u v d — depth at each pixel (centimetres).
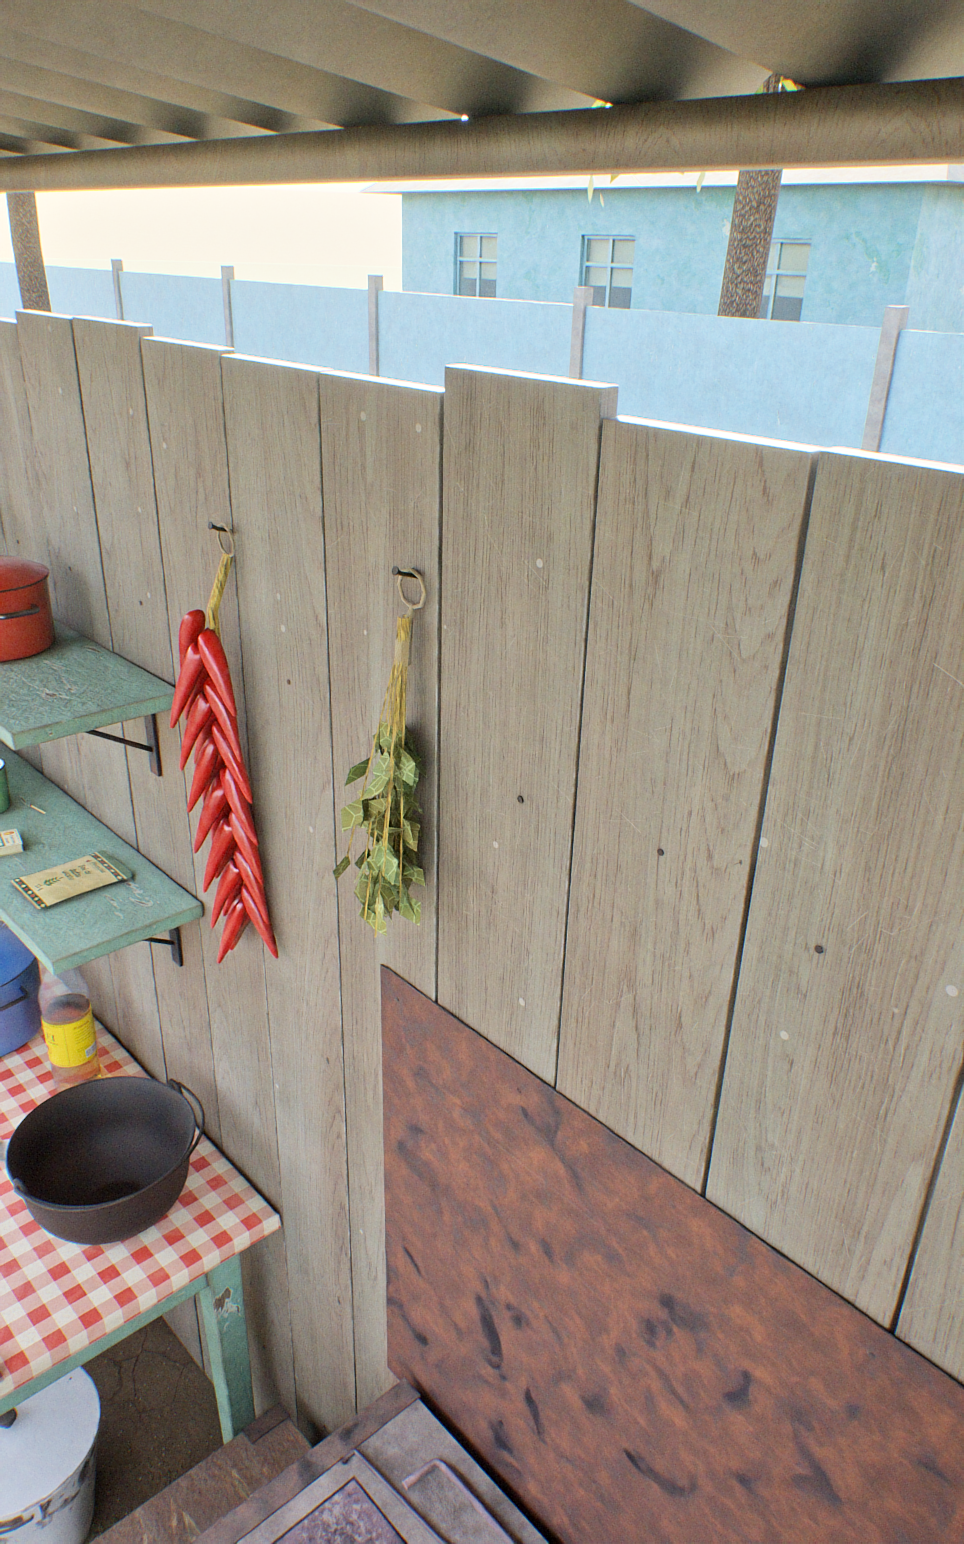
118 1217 151.6
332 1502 131.5
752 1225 91.2
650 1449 110.5
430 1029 119.4
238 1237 162.4
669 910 88.0
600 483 81.0
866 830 72.6
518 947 104.4
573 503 83.7
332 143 93.3
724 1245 93.7
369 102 90.6
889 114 59.7
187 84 95.5
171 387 123.4
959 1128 73.7
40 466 156.2
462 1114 119.4
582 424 80.9
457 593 96.7
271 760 130.0
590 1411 116.9
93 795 177.1
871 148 60.9
